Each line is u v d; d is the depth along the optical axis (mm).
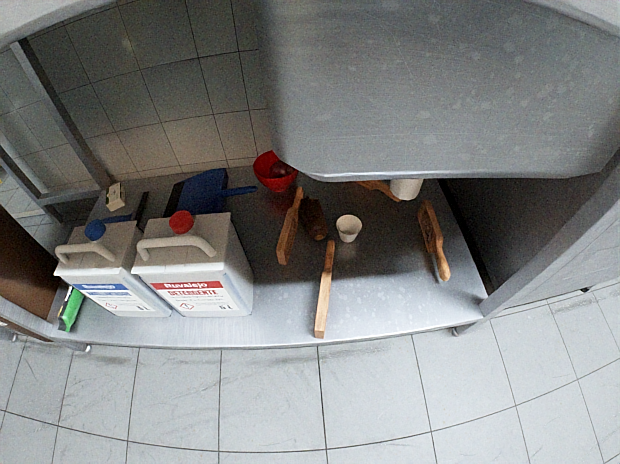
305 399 690
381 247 762
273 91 215
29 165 828
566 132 233
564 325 780
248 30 638
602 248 456
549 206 505
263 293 677
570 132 233
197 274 455
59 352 704
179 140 896
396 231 795
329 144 239
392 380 719
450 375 718
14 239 538
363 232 793
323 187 903
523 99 204
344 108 211
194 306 570
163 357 741
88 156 788
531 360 720
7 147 732
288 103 214
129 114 775
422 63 181
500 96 203
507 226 662
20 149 758
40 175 882
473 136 239
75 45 549
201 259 458
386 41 167
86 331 583
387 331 618
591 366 675
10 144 727
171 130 858
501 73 185
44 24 70
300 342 603
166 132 860
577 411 595
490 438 593
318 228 725
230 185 911
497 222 706
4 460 449
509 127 230
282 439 621
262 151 986
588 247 436
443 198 880
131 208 853
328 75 187
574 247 362
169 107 787
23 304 561
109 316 615
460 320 627
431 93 202
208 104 805
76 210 1088
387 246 764
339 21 155
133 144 872
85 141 767
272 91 216
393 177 310
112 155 891
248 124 887
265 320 634
